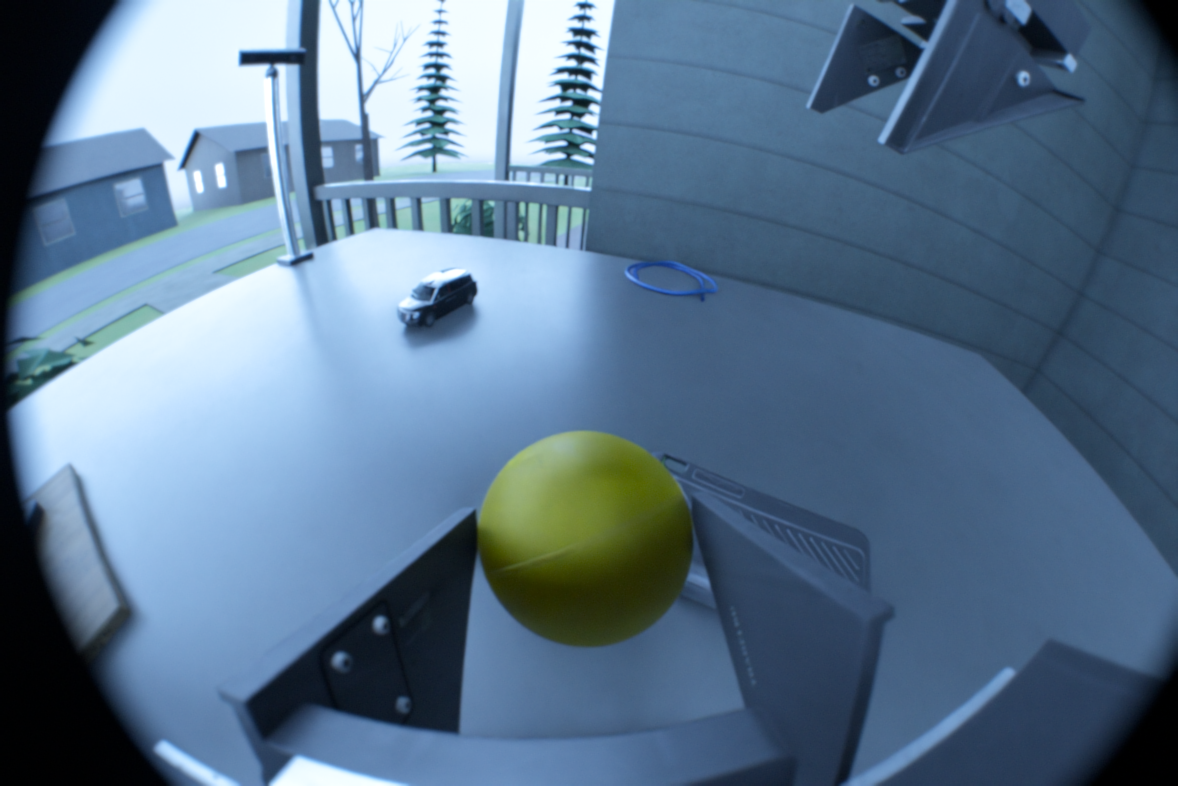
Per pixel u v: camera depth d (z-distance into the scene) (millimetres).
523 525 69
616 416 264
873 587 153
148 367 175
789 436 268
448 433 220
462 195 808
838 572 137
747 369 352
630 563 67
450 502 176
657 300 480
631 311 435
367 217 879
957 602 136
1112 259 426
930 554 169
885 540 182
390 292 400
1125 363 391
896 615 136
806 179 638
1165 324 270
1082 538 155
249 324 284
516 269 520
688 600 149
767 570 51
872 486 225
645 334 386
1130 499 312
